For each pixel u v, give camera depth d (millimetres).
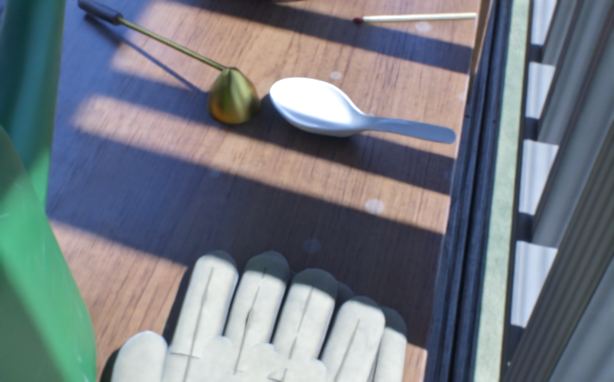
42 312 311
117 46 581
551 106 707
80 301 382
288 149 507
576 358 363
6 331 279
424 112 531
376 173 492
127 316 421
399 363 395
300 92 533
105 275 439
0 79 383
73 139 514
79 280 437
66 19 603
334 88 526
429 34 590
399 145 509
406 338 411
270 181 488
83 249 452
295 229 462
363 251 451
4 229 278
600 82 520
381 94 544
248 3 618
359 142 511
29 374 302
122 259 447
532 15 888
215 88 517
